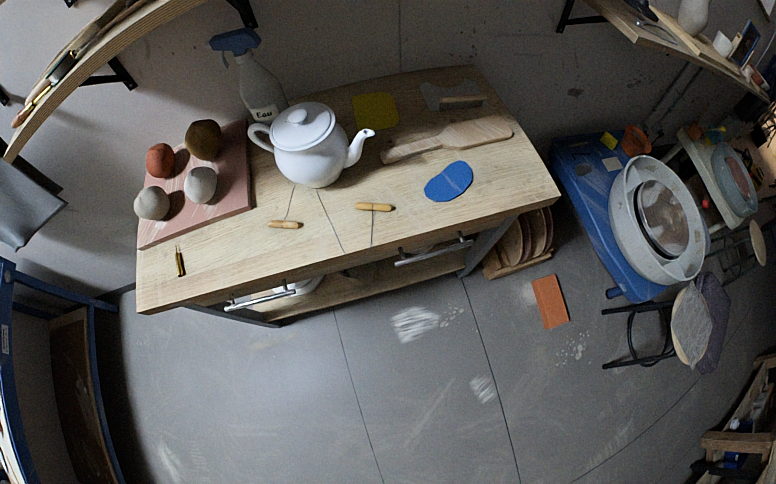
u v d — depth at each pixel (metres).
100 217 0.695
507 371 1.069
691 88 0.737
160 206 0.472
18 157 0.274
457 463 0.952
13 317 0.681
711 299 0.900
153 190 0.462
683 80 0.689
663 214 0.707
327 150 0.434
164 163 0.505
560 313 1.077
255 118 0.533
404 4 0.450
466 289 1.196
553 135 1.034
